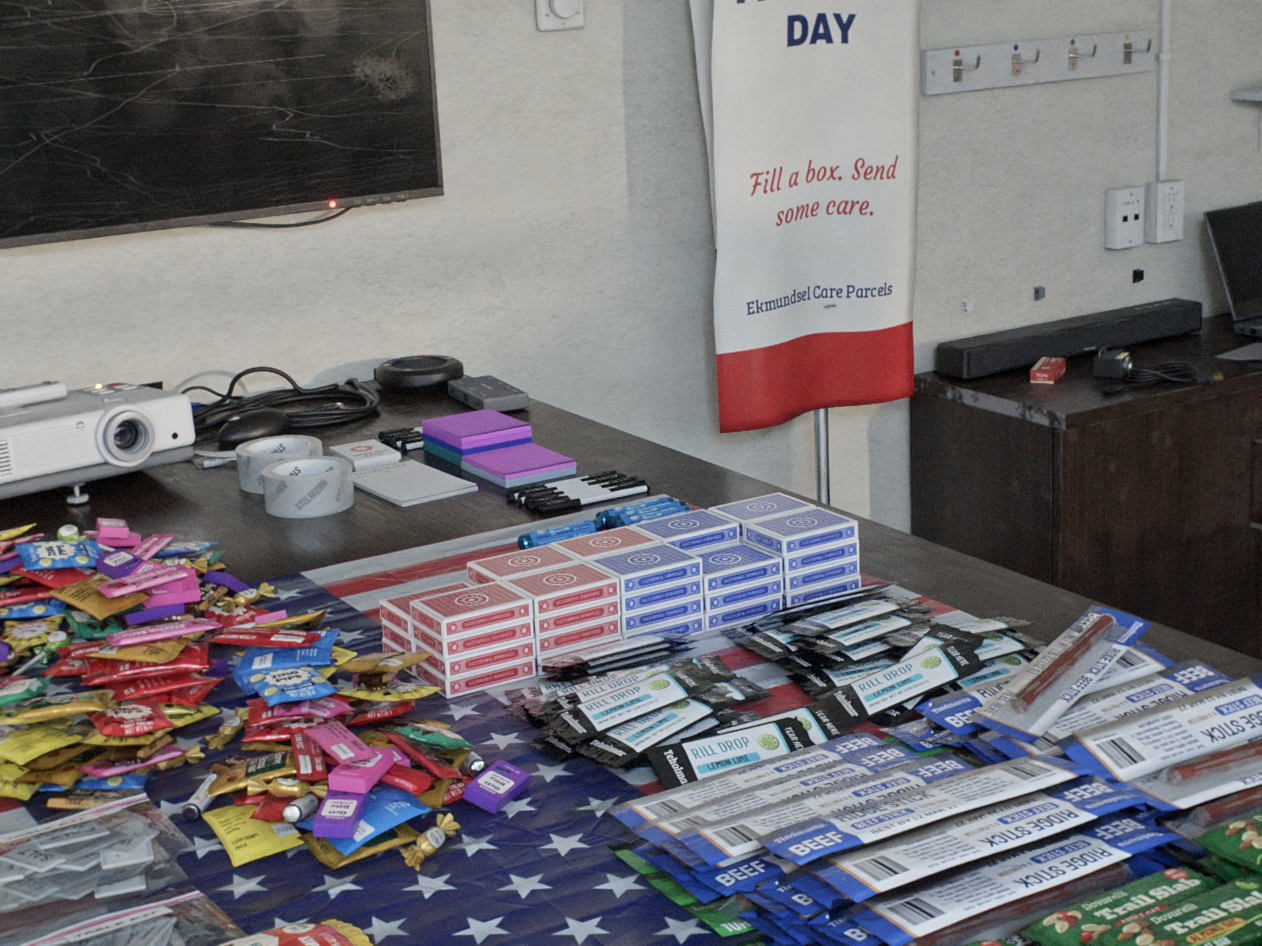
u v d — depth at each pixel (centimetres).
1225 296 413.8
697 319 346.4
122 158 280.7
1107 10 381.2
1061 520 343.2
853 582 202.5
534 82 320.7
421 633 183.1
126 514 244.5
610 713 166.4
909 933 120.2
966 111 368.2
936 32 360.9
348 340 312.9
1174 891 122.2
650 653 185.6
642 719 165.9
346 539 230.1
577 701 170.6
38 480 244.9
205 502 248.1
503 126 319.4
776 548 198.2
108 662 188.2
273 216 294.1
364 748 154.8
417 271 316.7
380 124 300.0
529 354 330.3
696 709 166.5
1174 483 356.1
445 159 315.3
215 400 303.4
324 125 295.4
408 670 187.3
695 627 193.5
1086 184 387.3
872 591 198.5
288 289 305.9
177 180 285.5
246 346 304.3
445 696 180.9
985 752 153.4
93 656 173.3
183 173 285.7
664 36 331.6
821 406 342.8
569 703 170.6
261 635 182.5
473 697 180.8
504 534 228.8
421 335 319.3
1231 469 363.1
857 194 335.1
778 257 327.9
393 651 189.6
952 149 368.3
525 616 183.0
